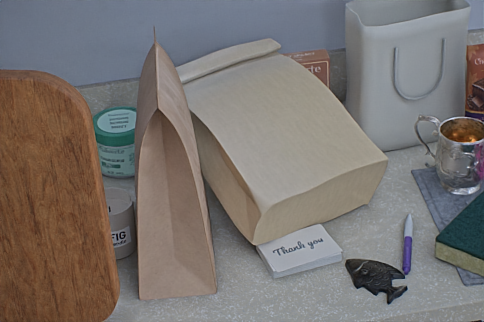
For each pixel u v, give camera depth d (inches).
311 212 68.08
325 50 75.94
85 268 61.03
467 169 70.25
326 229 69.84
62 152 56.90
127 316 64.32
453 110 76.03
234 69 72.27
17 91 55.25
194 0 76.20
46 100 55.27
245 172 65.54
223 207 72.23
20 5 74.05
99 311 62.64
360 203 70.92
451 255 66.01
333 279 65.99
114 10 75.49
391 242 68.49
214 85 70.30
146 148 60.42
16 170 58.01
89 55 76.90
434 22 72.01
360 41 72.27
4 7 73.92
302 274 66.50
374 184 69.95
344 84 81.12
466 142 72.81
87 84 77.85
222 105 68.67
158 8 76.01
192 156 62.02
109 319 64.20
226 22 77.52
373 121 74.75
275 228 67.12
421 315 63.65
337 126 68.87
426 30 72.11
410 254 66.91
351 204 70.30
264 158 66.30
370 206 71.51
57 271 61.47
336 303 64.29
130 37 76.76
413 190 72.66
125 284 66.60
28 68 76.56
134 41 76.98
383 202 71.79
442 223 69.47
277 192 64.96
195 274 65.11
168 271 65.05
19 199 59.05
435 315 63.85
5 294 63.04
